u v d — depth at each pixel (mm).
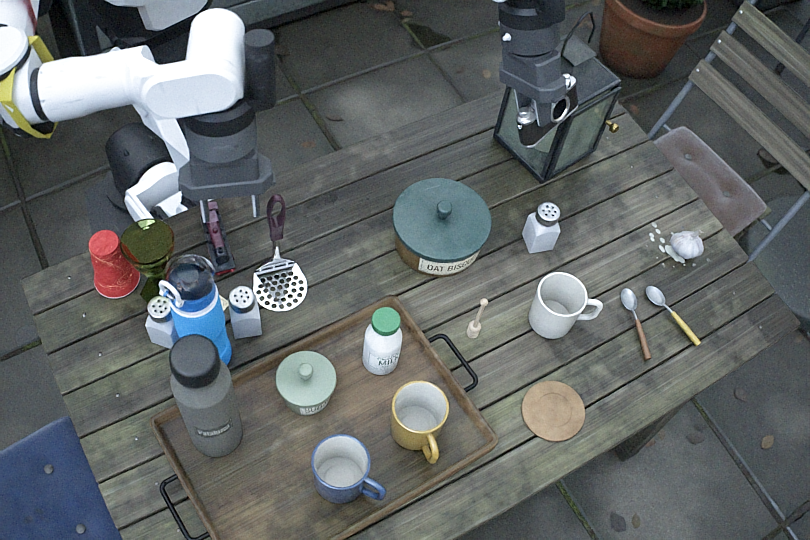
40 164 2375
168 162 2019
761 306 1479
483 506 1239
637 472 2068
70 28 2566
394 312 1232
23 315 2115
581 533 1973
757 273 1518
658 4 2507
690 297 1474
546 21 1145
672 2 2477
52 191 2335
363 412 1293
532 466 1280
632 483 2051
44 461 1425
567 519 1990
